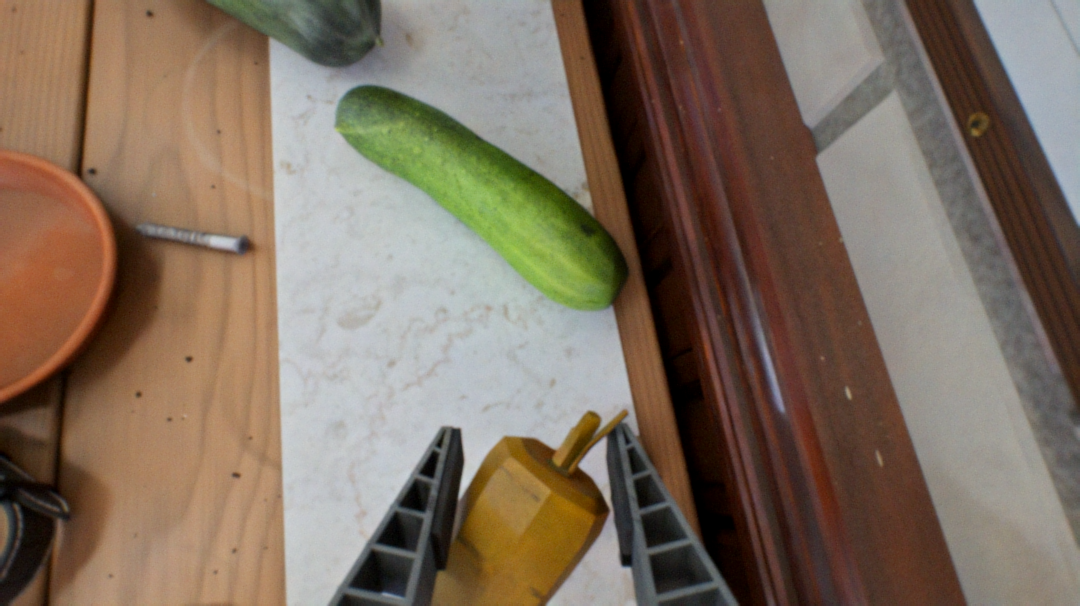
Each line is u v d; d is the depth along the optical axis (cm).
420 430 25.4
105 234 23.9
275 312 26.2
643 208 35.4
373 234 27.9
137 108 28.2
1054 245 12.1
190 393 24.6
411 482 11.9
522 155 30.5
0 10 28.6
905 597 16.8
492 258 28.4
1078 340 11.9
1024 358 14.6
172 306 25.5
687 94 24.5
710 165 23.4
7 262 24.5
